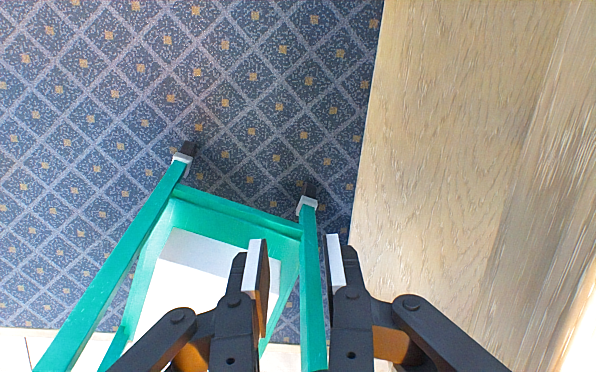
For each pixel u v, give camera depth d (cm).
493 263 28.7
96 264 111.5
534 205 24.6
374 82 72.3
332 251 17.6
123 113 95.0
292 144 96.9
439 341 12.9
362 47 88.1
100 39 88.8
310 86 91.5
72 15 87.1
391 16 68.1
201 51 89.2
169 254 73.5
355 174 99.5
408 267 87.0
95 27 87.9
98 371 82.7
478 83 72.0
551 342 18.2
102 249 109.6
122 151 98.7
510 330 26.2
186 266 72.4
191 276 73.0
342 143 96.5
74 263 111.5
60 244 109.2
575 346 17.5
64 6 86.5
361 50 88.4
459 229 83.2
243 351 12.5
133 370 13.0
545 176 23.8
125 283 113.7
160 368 13.4
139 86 92.5
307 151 97.5
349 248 18.4
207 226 80.7
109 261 57.7
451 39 69.3
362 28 86.7
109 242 108.7
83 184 102.3
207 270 73.3
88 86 92.8
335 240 18.3
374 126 75.3
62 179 101.9
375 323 14.4
